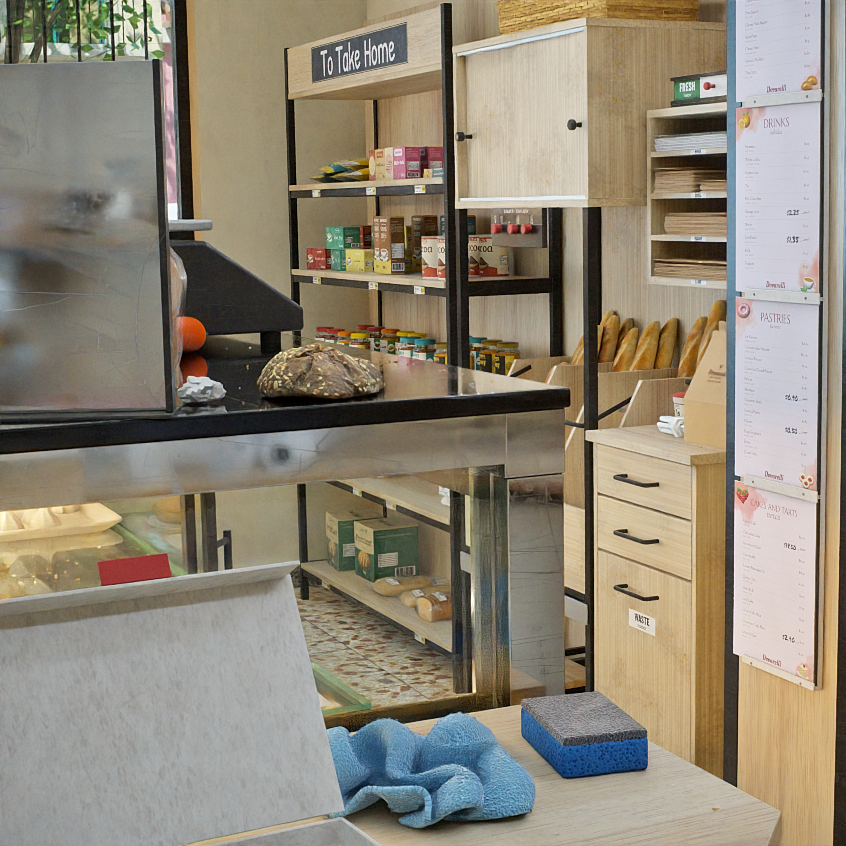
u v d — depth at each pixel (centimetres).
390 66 482.5
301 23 583.5
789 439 282.1
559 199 394.9
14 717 93.1
